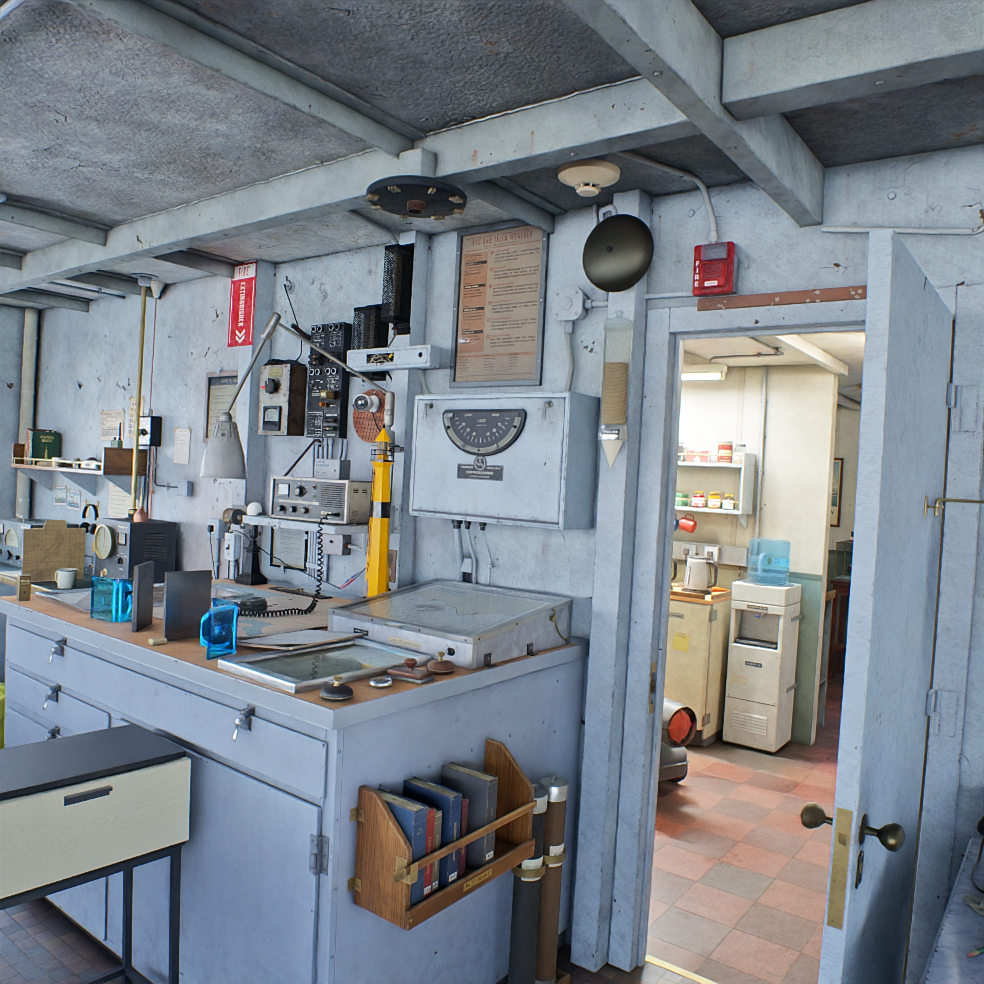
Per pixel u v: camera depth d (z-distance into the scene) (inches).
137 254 116.59
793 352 172.09
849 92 57.10
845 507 262.96
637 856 95.32
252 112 77.82
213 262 135.17
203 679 76.60
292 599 117.43
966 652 75.09
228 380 145.31
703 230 92.00
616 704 95.38
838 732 196.90
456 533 108.33
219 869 76.47
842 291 81.99
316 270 131.82
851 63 54.63
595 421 99.15
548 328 104.53
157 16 59.37
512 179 92.90
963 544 75.44
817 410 185.91
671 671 183.27
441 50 64.55
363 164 86.85
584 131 70.26
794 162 75.36
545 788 88.90
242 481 136.26
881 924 63.68
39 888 65.72
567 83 69.06
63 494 183.13
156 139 85.34
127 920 81.89
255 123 80.40
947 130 72.78
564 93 70.95
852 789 52.59
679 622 182.34
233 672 75.31
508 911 89.82
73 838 67.20
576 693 99.18
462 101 73.58
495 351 109.31
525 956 85.54
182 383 154.62
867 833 53.80
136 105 76.98
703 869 123.02
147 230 113.09
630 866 95.80
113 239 118.85
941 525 78.35
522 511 97.93
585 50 63.37
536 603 96.75
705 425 202.31
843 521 263.26
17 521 172.88
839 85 56.20
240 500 136.51
